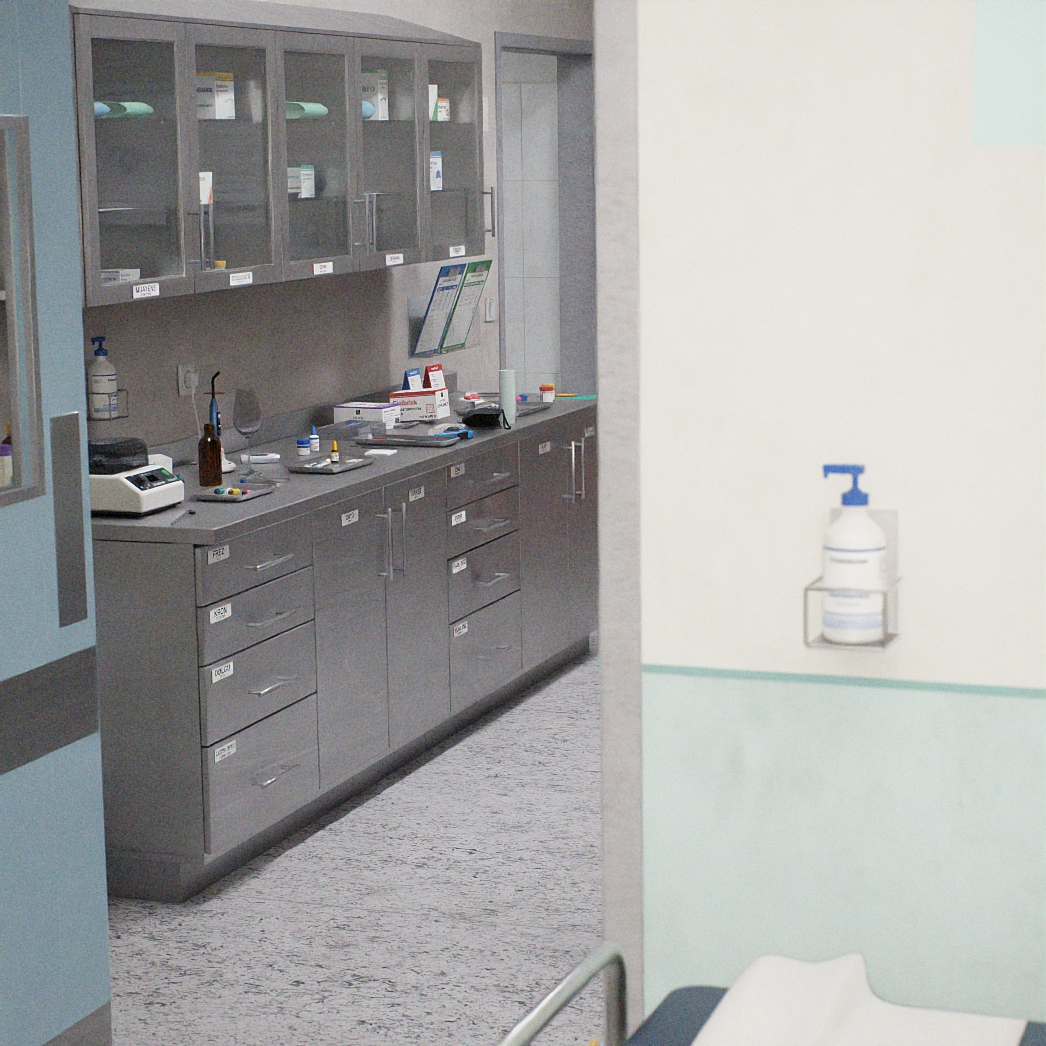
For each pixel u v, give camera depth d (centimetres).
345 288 766.6
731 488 292.2
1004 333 278.2
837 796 293.5
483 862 603.3
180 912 567.5
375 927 554.6
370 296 785.0
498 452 735.7
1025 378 278.1
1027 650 282.9
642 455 295.5
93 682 413.0
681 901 302.6
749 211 286.2
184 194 596.6
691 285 290.1
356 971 525.4
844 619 280.9
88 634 411.0
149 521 567.7
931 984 293.1
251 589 583.1
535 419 764.2
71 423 402.7
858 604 280.3
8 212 388.0
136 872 577.0
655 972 305.3
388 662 663.0
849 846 294.0
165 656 565.0
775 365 288.0
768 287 286.9
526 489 760.2
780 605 292.3
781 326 287.0
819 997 264.2
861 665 290.0
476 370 875.8
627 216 290.7
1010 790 286.1
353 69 686.8
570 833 627.4
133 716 570.5
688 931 302.9
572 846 615.8
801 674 292.5
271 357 719.3
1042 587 281.1
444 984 516.4
